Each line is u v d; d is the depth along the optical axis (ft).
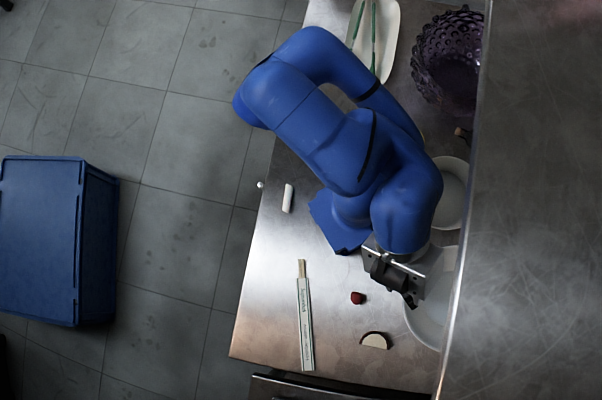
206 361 5.577
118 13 7.116
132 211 6.171
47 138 6.470
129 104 6.647
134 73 6.798
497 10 1.714
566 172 1.528
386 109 2.454
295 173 3.384
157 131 6.527
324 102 2.038
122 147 6.448
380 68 3.603
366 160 2.022
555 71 1.641
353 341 3.029
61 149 6.422
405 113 2.511
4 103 6.636
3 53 6.914
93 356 5.515
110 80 6.762
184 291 5.858
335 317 3.080
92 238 5.443
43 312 4.725
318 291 3.133
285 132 2.013
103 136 6.494
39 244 4.983
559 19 1.707
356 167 2.004
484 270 1.432
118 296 5.802
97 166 6.355
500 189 1.511
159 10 7.126
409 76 3.617
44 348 5.492
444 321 3.002
